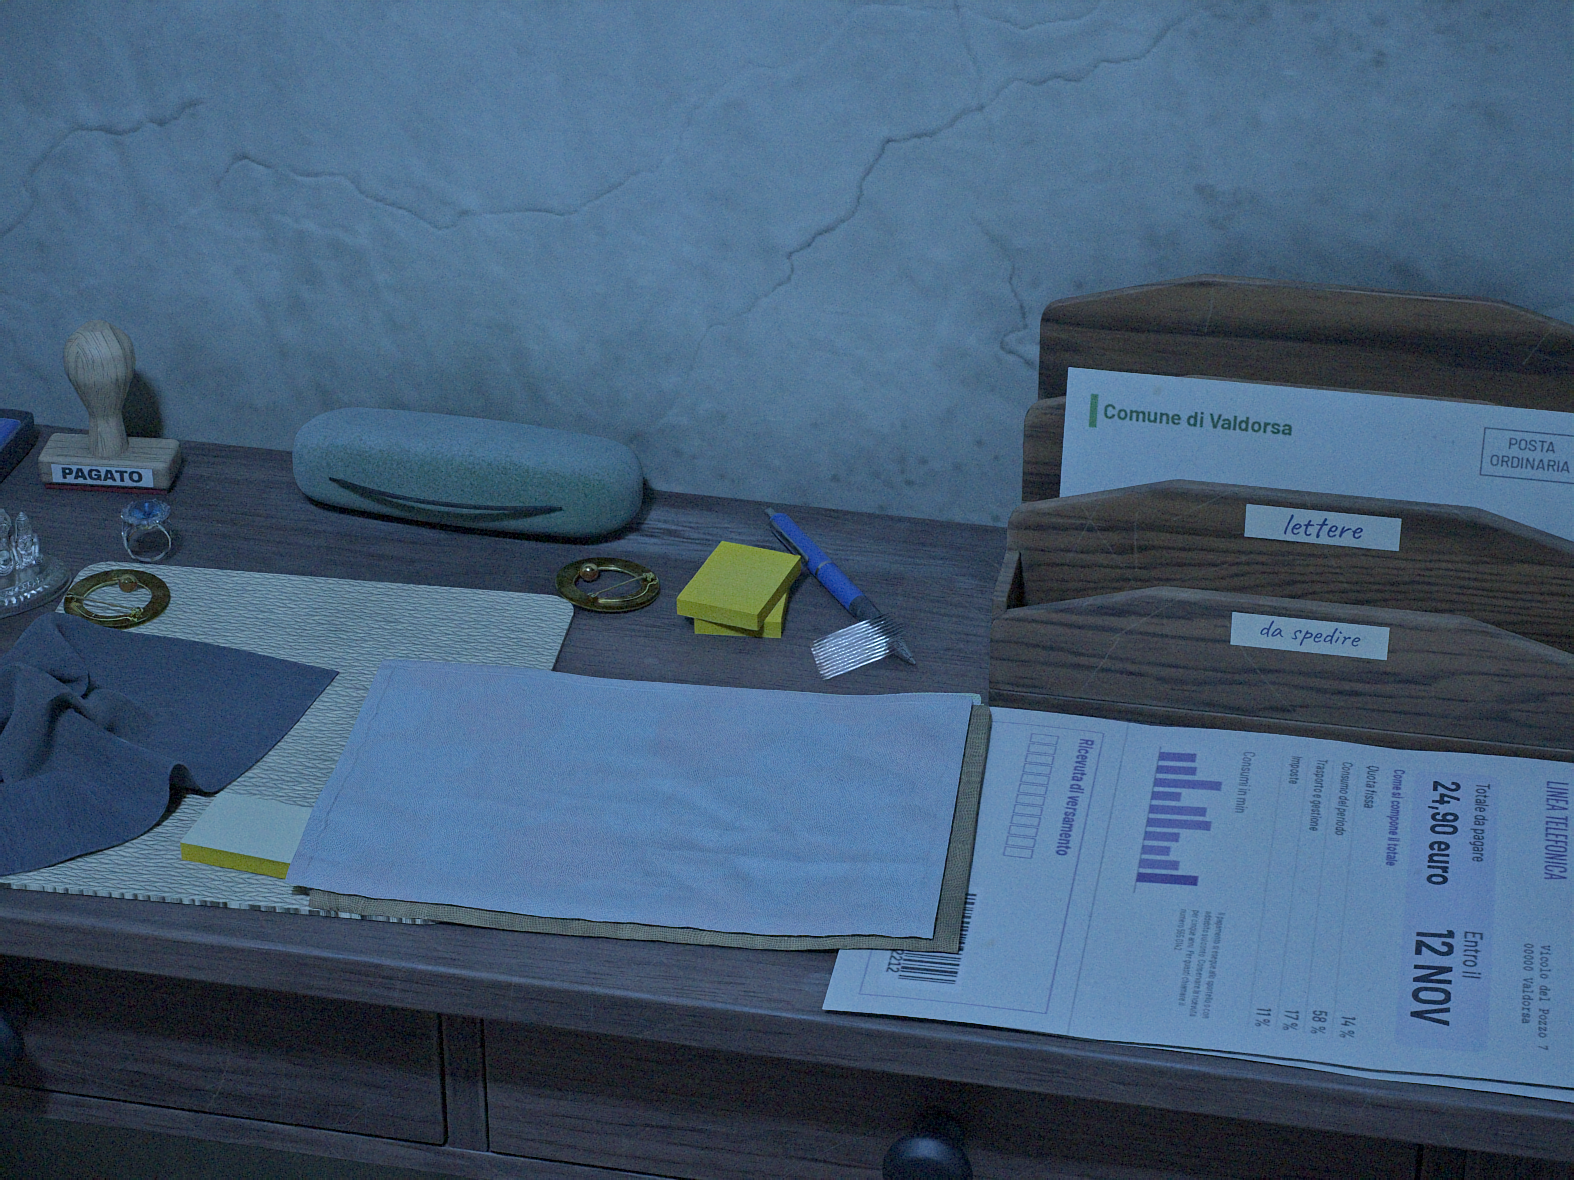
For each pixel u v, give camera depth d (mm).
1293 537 1563
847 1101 1467
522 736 1546
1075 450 1600
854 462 1714
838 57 1617
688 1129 1491
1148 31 1582
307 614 1640
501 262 1702
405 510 1694
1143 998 1406
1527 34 1548
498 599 1650
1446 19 1552
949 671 1606
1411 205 1596
